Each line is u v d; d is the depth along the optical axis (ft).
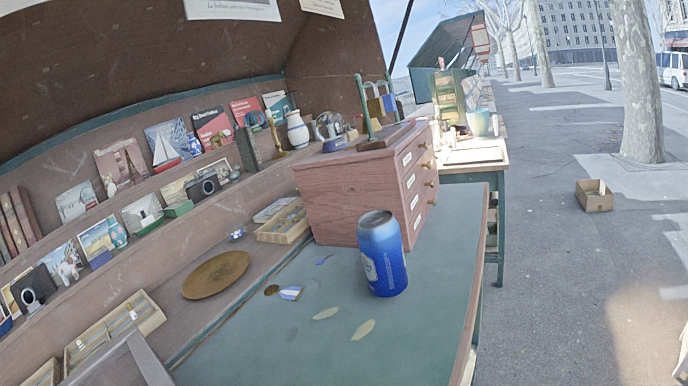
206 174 2.654
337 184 1.699
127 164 2.279
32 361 0.866
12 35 0.739
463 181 4.272
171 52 2.591
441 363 0.857
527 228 5.814
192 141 2.943
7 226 1.074
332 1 2.781
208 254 2.350
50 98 1.504
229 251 2.183
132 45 2.058
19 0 0.404
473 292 1.131
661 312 1.923
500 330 3.692
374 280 1.247
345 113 4.466
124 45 1.969
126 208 2.179
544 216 5.938
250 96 4.178
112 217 1.786
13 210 1.141
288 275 1.759
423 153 1.909
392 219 1.194
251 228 2.672
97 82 1.958
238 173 2.969
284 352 1.132
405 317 1.138
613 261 3.512
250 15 1.796
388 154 1.401
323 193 1.796
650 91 4.641
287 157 3.468
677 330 1.429
